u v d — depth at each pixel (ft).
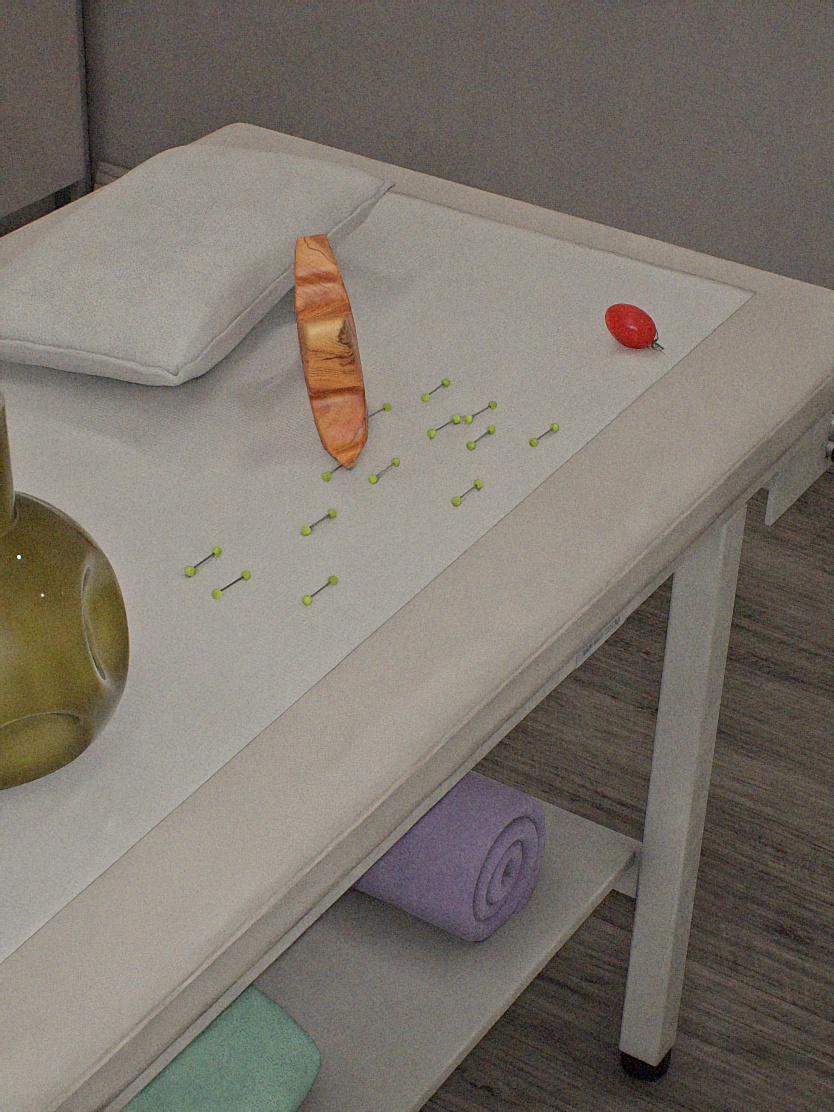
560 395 5.225
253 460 4.922
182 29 10.630
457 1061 5.514
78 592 3.743
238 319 5.089
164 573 4.525
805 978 6.971
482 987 5.699
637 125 9.473
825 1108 6.509
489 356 5.381
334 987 5.682
